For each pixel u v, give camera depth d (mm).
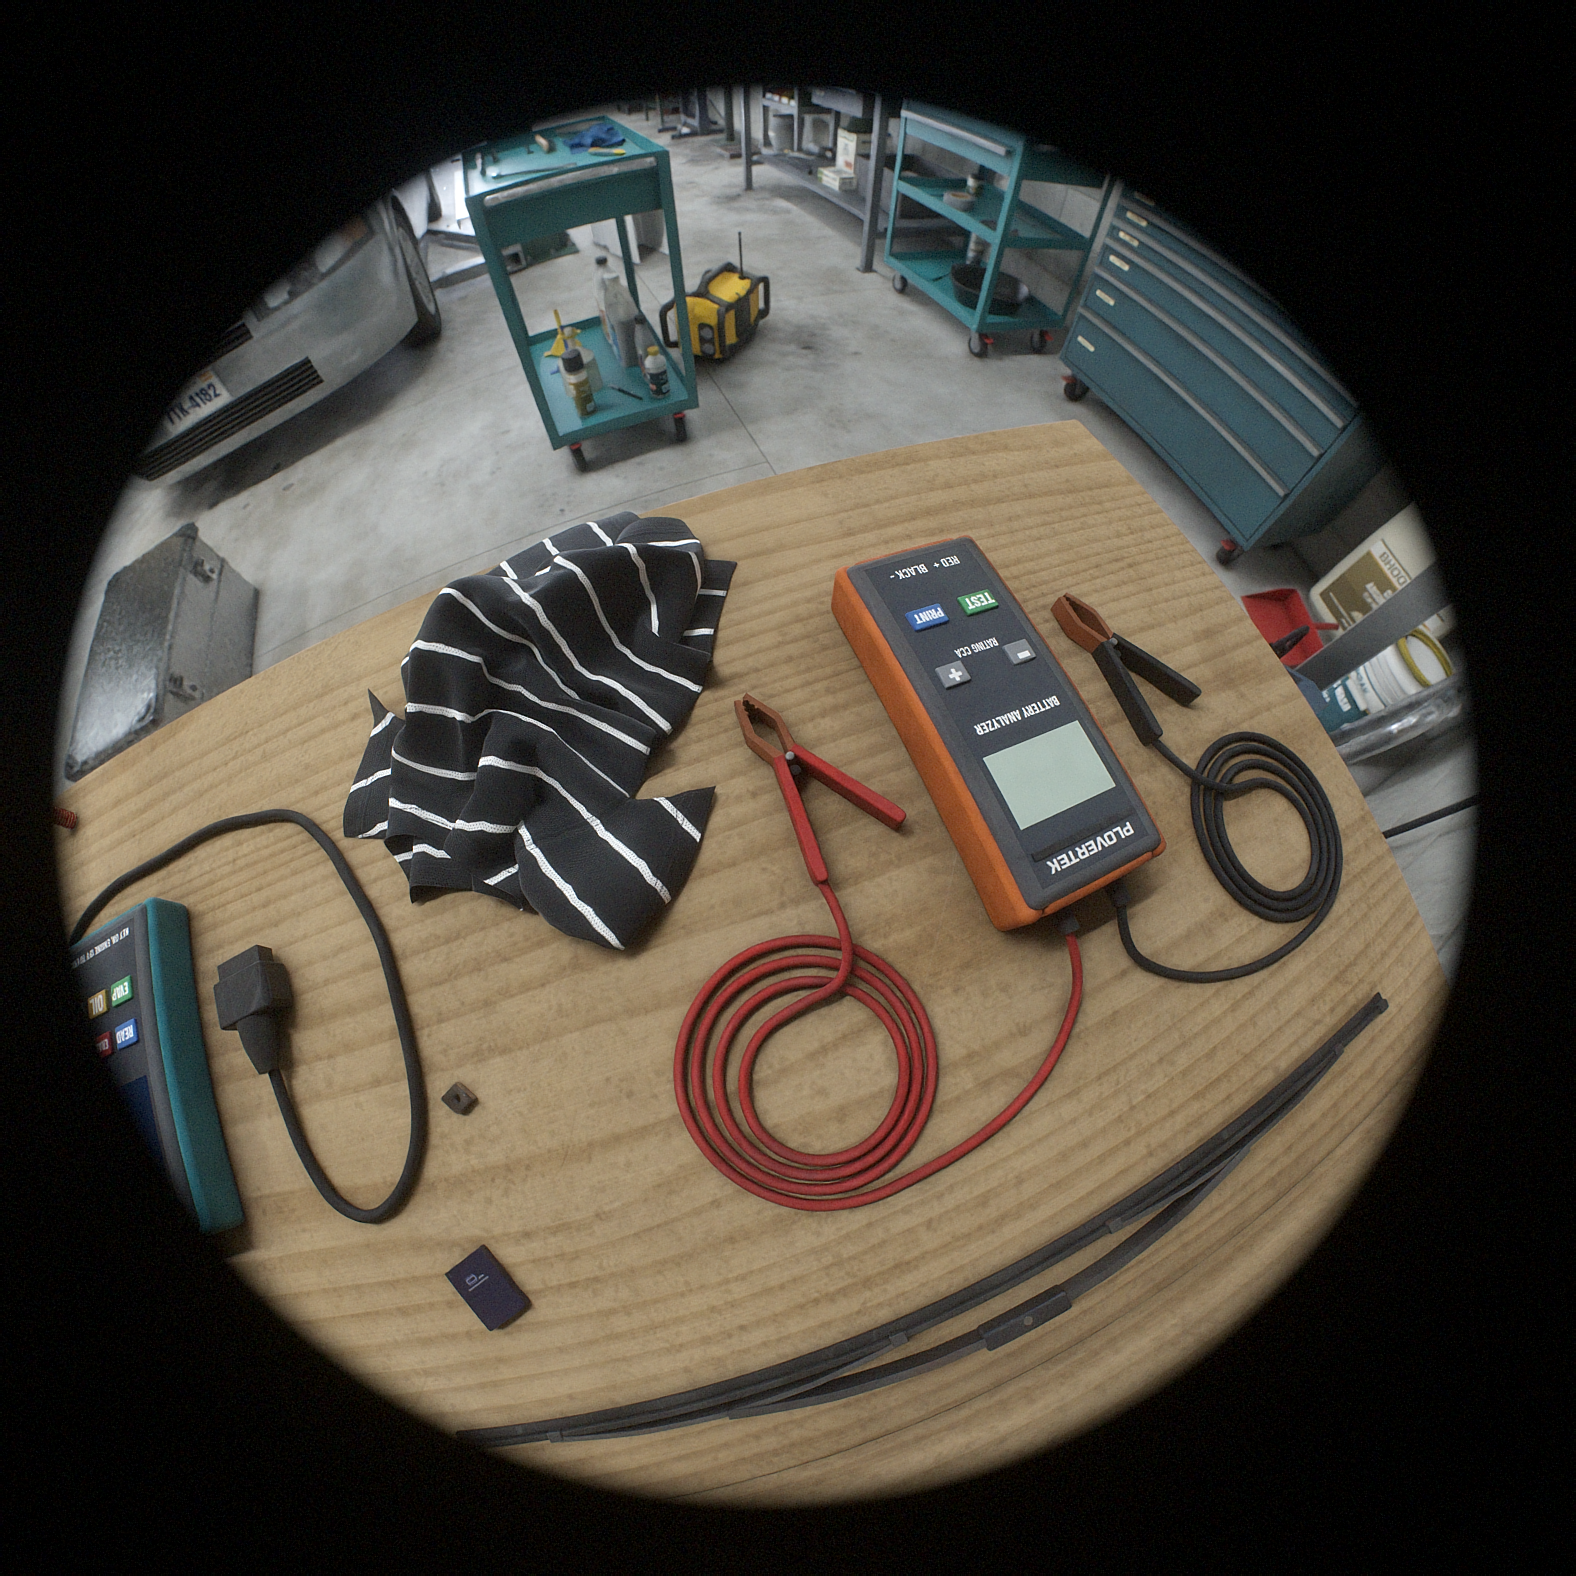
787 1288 221
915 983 272
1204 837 288
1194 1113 241
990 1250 224
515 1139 246
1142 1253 217
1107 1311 208
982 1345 198
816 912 285
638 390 1617
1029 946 276
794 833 300
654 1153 245
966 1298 211
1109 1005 264
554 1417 194
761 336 1948
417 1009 268
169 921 264
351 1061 257
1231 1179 226
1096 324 1437
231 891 290
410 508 1643
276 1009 256
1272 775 307
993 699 276
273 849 300
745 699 310
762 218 2509
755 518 379
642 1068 260
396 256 1548
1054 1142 242
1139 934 276
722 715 325
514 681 299
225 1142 236
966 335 1970
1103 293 1364
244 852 299
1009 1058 257
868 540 371
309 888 291
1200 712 323
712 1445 191
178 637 1133
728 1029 261
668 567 324
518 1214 233
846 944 268
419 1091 249
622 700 307
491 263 973
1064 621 339
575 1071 259
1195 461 1387
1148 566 366
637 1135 248
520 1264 224
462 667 277
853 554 366
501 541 1561
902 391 1797
